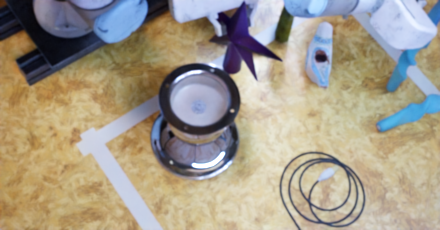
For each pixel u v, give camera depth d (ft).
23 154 3.549
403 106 3.878
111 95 3.754
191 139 3.317
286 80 3.893
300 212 3.515
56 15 3.591
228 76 3.304
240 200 3.533
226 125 3.180
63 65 3.780
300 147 3.703
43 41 3.703
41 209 3.420
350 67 3.971
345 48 4.030
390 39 3.049
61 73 3.792
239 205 3.519
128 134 3.653
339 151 3.711
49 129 3.628
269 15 4.095
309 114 3.802
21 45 3.855
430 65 4.027
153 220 3.442
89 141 3.614
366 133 3.777
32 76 3.663
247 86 3.853
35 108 3.678
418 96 3.918
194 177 3.548
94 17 3.122
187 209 3.486
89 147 3.598
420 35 3.023
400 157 3.725
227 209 3.504
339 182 3.626
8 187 3.458
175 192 3.523
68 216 3.415
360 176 3.652
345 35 4.074
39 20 3.696
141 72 3.837
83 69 3.816
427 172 3.696
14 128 3.613
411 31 2.983
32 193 3.455
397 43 3.044
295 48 4.000
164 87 3.247
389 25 3.037
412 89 3.937
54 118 3.660
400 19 2.988
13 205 3.416
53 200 3.447
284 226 3.487
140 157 3.598
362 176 3.653
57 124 3.645
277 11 4.113
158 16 4.024
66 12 3.591
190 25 4.013
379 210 3.570
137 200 3.485
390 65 4.002
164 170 3.575
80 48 3.702
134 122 3.689
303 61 3.962
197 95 3.352
